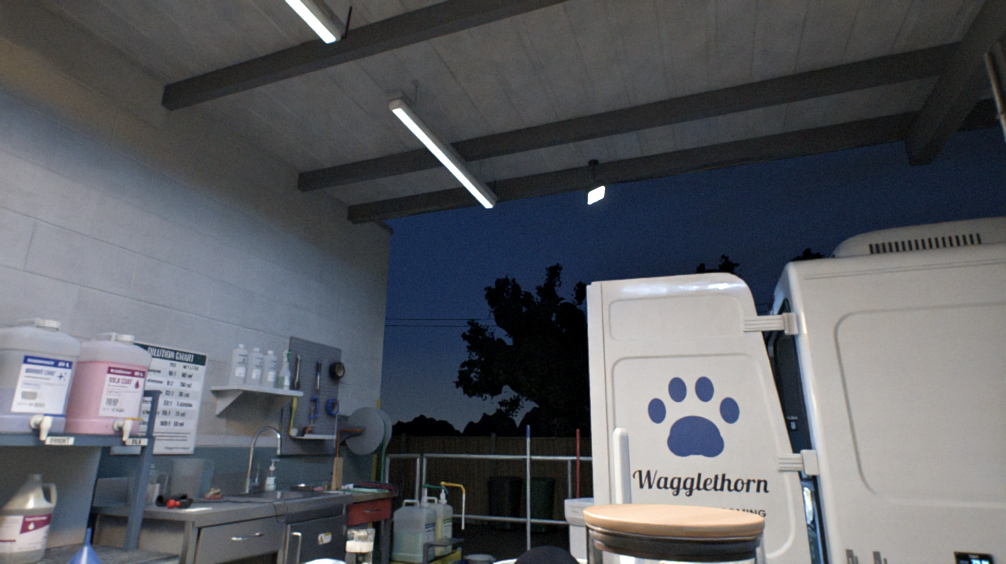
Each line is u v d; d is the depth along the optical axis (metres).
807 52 2.615
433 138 2.919
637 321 2.695
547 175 3.778
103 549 2.197
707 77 2.798
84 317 2.436
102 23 2.487
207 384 2.999
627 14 2.395
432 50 2.630
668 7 2.354
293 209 3.761
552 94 2.957
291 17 2.437
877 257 2.514
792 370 3.851
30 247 2.263
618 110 3.066
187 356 2.889
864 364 2.366
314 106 3.080
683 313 2.641
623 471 0.814
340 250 4.213
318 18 2.091
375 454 4.401
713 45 2.582
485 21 2.282
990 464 2.094
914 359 2.307
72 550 2.160
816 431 2.336
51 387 1.980
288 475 3.501
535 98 2.983
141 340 2.671
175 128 2.952
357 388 4.261
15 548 1.909
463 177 3.314
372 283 4.581
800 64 2.701
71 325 2.385
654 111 2.986
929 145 2.825
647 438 2.548
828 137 3.174
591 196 3.555
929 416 2.217
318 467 3.769
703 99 2.901
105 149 2.589
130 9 2.404
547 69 2.752
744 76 2.785
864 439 2.267
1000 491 2.055
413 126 2.788
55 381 1.994
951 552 2.051
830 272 2.541
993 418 2.142
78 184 2.462
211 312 3.064
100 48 2.611
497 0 2.229
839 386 2.359
